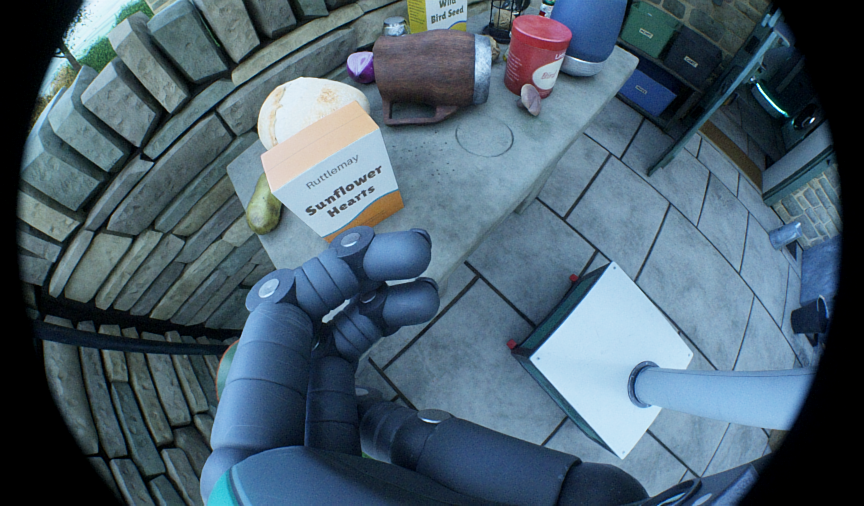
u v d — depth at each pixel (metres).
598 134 1.373
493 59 0.457
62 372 0.159
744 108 1.546
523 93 0.373
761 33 0.555
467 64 0.311
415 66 0.321
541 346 0.678
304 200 0.221
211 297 0.630
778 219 1.019
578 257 1.077
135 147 0.295
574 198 1.200
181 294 0.519
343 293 0.089
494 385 0.893
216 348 0.395
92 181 0.230
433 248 0.320
